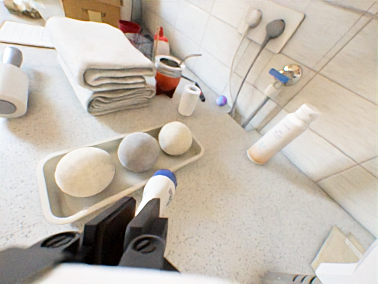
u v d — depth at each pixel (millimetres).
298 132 268
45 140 239
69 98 315
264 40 352
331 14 275
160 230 67
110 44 303
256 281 197
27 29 442
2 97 220
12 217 168
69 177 158
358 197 315
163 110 385
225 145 366
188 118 395
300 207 306
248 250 220
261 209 274
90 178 165
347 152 310
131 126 315
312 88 326
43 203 162
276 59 366
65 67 323
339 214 326
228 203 262
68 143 247
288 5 320
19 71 269
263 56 387
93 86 264
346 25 264
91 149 182
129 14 726
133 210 89
